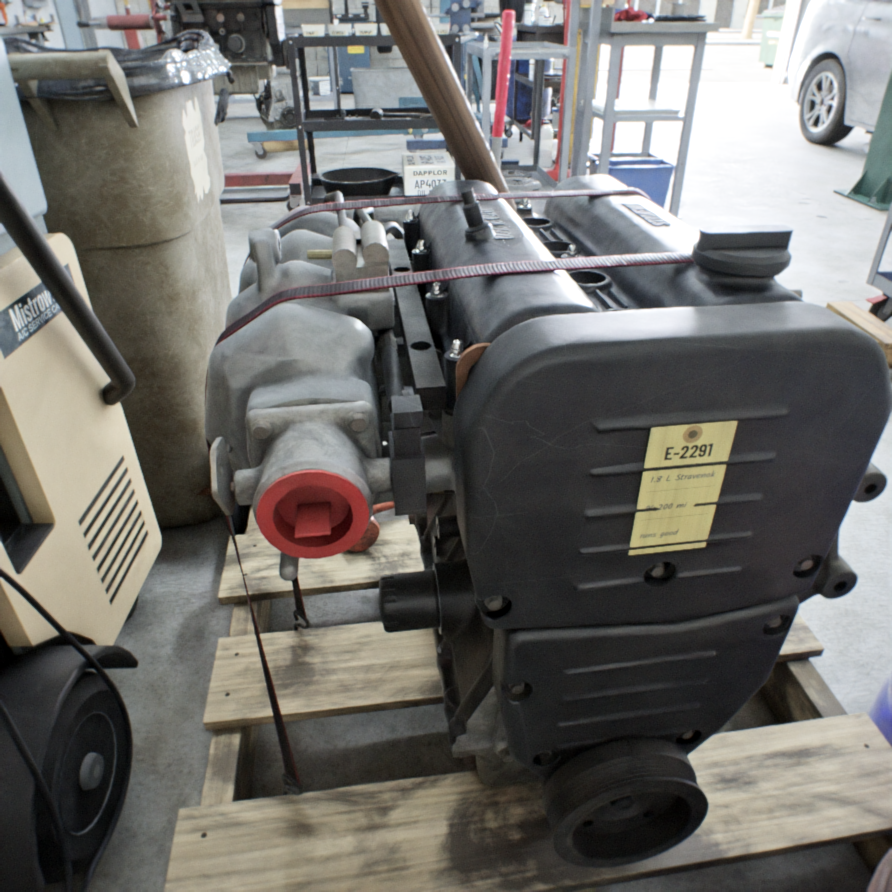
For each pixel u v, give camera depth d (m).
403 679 0.985
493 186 0.855
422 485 0.459
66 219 1.047
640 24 3.061
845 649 1.177
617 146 5.461
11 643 0.820
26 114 0.959
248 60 3.407
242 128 6.476
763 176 4.483
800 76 5.633
